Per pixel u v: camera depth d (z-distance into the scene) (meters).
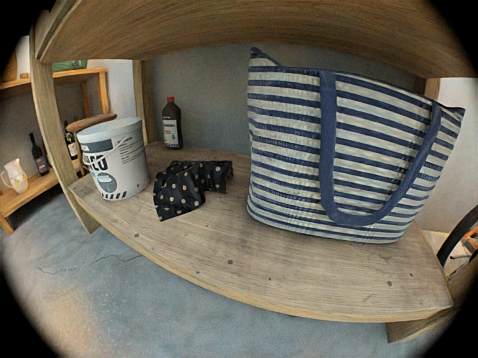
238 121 0.676
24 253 0.283
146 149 0.699
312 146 0.222
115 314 0.275
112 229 0.338
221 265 0.246
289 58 0.494
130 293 0.346
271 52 0.503
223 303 0.370
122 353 0.190
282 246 0.285
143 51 0.438
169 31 0.304
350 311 0.161
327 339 0.259
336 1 0.138
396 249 0.245
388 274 0.199
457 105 0.273
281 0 0.172
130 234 0.278
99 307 0.274
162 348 0.234
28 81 0.313
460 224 0.210
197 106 0.703
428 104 0.132
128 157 0.347
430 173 0.166
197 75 0.633
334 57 0.436
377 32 0.179
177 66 0.638
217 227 0.323
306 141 0.224
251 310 0.355
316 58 0.461
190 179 0.367
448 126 0.127
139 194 0.398
